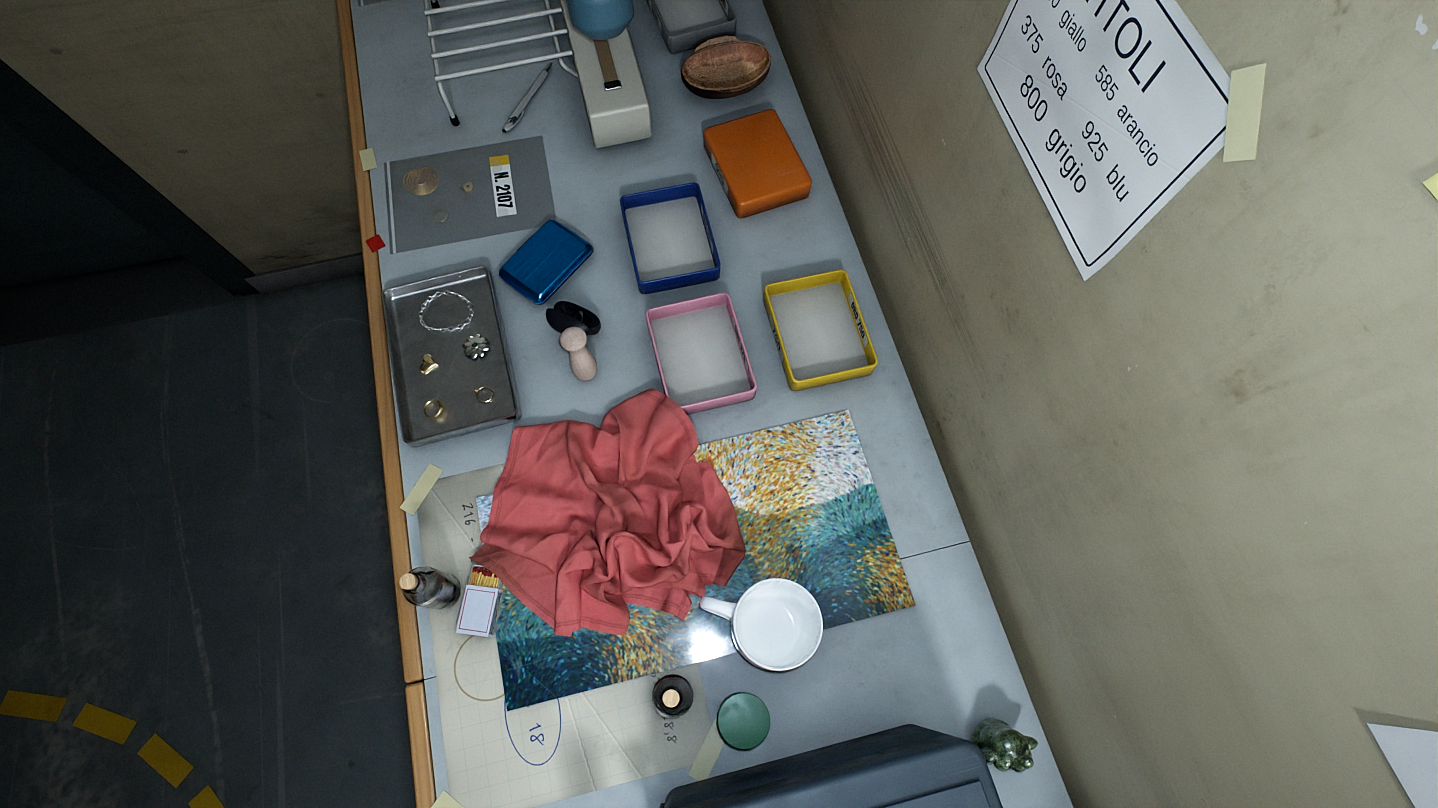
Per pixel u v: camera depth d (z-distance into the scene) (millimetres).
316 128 1459
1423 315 299
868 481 772
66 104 1297
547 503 754
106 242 1822
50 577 1640
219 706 1538
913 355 822
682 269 864
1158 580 492
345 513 1685
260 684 1553
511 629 722
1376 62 296
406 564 748
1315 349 345
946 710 692
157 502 1699
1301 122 328
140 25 1196
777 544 749
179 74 1287
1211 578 444
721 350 825
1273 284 358
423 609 732
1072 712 651
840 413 800
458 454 790
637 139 926
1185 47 375
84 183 1639
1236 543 418
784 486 771
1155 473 470
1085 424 532
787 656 698
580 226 894
